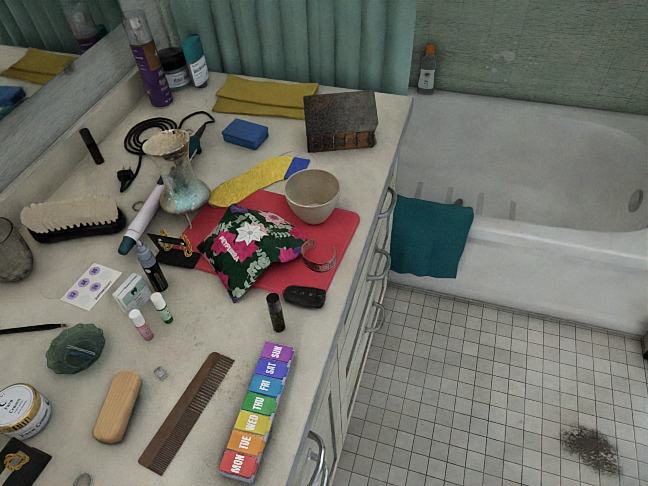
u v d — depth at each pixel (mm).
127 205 937
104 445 636
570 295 1607
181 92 1196
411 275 1776
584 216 1907
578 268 1505
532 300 1679
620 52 1692
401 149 2158
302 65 1202
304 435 646
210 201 917
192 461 617
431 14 1787
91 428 651
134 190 964
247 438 608
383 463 1415
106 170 1010
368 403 1536
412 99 1130
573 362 1595
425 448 1438
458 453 1424
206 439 635
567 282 1565
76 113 1015
